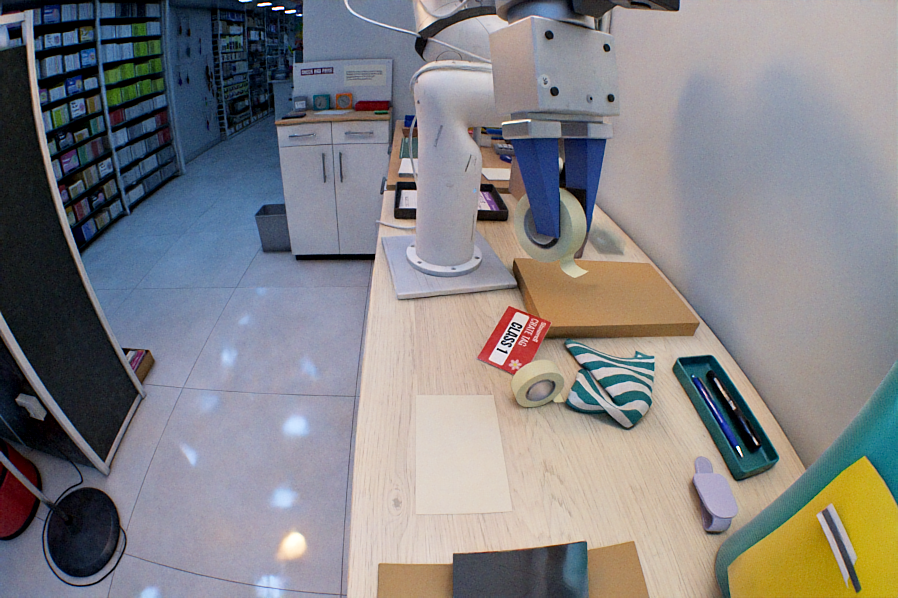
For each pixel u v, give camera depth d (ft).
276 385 5.154
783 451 1.115
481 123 1.659
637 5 0.524
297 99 6.628
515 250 2.343
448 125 1.582
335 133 6.293
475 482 1.118
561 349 1.633
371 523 0.993
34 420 2.899
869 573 0.253
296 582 3.035
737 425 1.216
